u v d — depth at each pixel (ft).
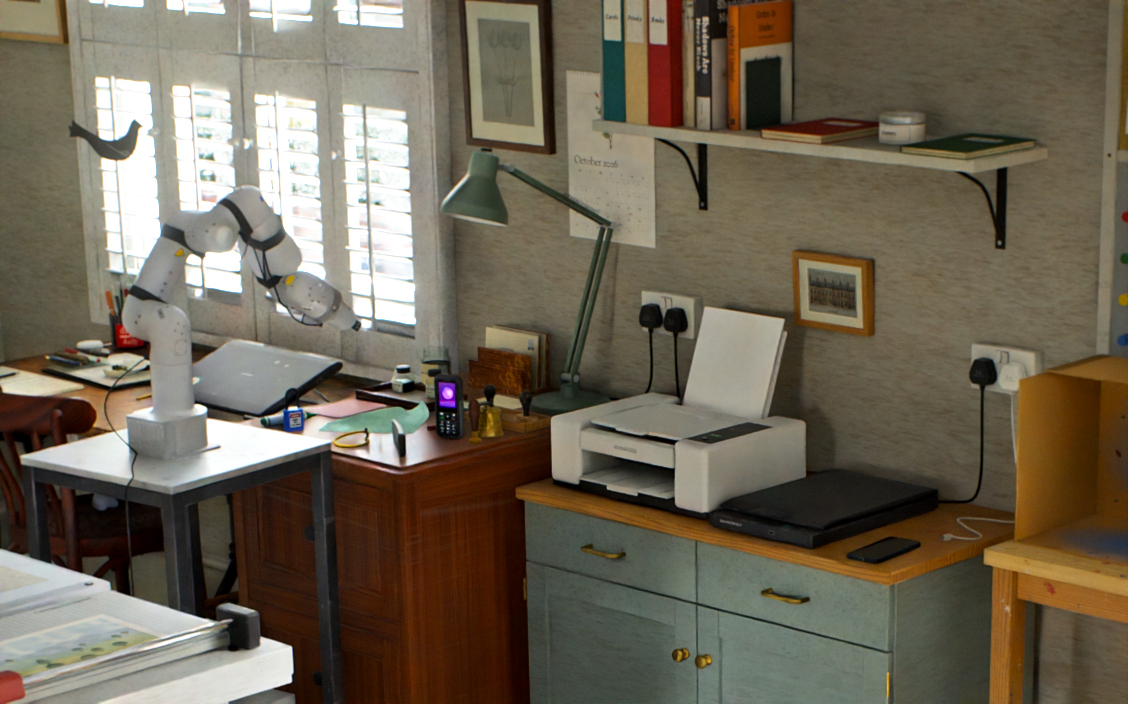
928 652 17.166
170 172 22.856
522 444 18.893
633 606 18.304
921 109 17.665
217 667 12.987
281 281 18.549
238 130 22.128
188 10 22.203
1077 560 16.387
